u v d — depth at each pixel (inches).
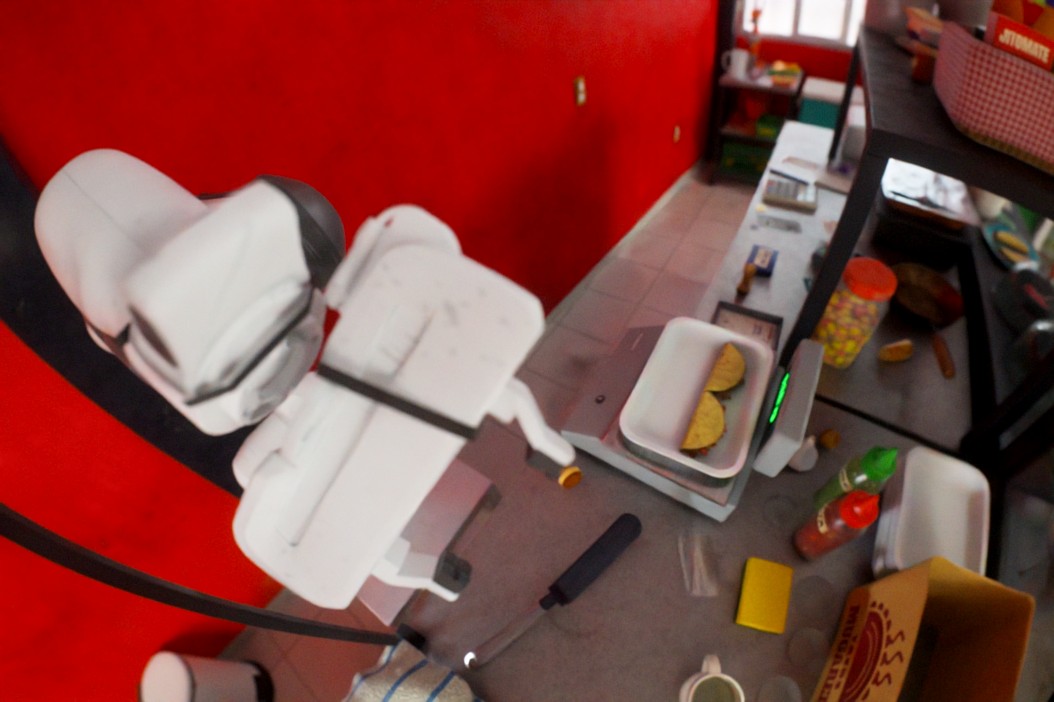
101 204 5.35
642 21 67.48
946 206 28.10
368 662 49.71
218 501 41.94
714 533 21.85
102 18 17.57
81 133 20.30
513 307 6.04
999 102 10.15
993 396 19.96
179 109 25.50
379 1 33.61
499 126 53.25
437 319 6.14
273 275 5.67
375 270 6.07
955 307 26.54
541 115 58.56
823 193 41.90
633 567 21.60
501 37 46.59
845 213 17.41
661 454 21.71
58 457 25.79
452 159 49.72
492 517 25.17
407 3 35.78
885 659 11.23
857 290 22.54
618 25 62.77
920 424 22.50
